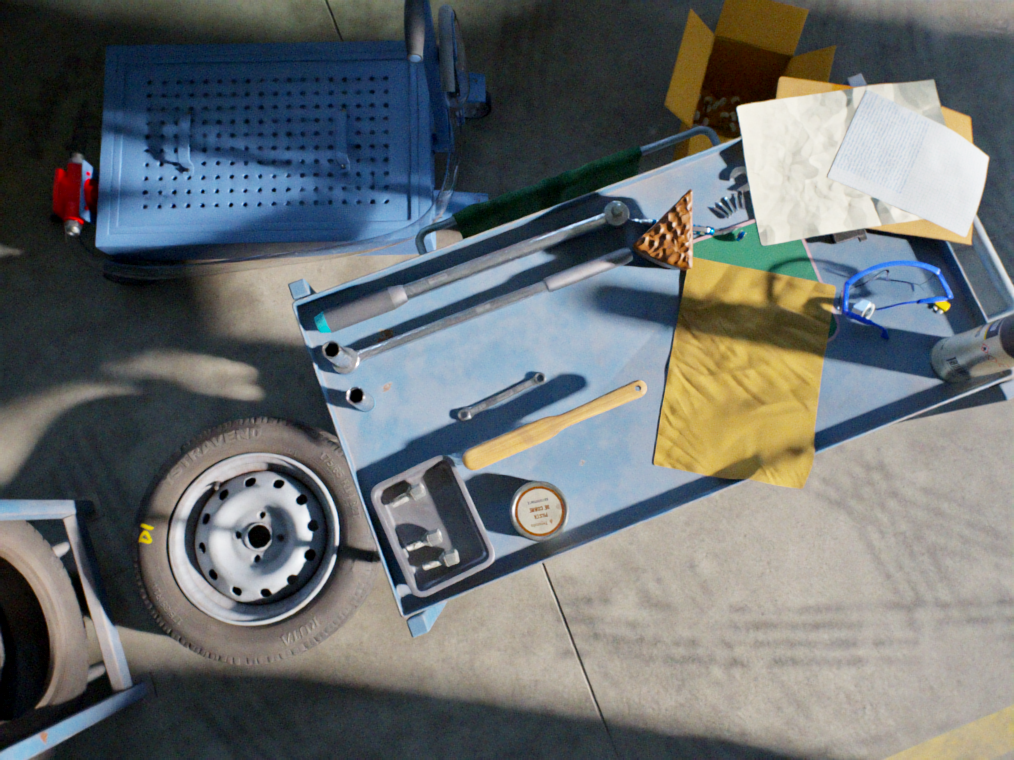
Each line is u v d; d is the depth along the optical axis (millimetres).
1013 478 1890
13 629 1741
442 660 1811
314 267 1969
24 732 1442
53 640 1650
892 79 2065
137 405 1908
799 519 1871
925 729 1793
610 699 1799
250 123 1843
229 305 1951
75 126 2029
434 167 1933
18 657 1726
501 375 1032
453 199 1876
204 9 2087
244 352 1931
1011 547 1863
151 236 1789
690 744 1784
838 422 1024
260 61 1866
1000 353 901
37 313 1945
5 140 2021
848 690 1806
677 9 2096
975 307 1040
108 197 1804
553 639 1821
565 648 1817
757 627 1828
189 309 1949
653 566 1850
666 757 1779
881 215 1051
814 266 1057
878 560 1856
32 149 2017
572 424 994
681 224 987
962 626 1832
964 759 1783
